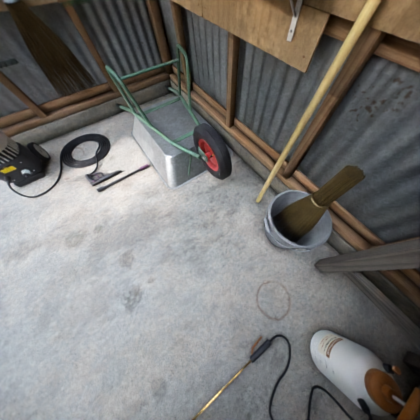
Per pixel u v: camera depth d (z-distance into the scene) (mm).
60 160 1291
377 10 389
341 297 871
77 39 1159
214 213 1094
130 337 794
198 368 743
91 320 825
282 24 566
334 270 805
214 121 1343
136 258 962
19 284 900
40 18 1008
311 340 777
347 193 817
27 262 952
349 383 542
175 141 1119
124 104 1547
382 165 625
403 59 433
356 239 848
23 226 1053
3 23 954
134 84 1509
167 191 1172
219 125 1317
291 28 546
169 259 959
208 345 780
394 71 479
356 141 660
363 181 720
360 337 794
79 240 1011
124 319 827
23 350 772
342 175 472
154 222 1065
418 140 512
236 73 924
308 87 695
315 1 467
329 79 483
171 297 871
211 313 838
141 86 1533
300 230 854
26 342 786
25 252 978
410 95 477
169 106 1303
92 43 1161
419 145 521
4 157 1053
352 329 808
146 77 1544
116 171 1220
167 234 1028
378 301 688
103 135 1421
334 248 982
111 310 845
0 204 1125
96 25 1157
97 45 1226
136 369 742
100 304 857
